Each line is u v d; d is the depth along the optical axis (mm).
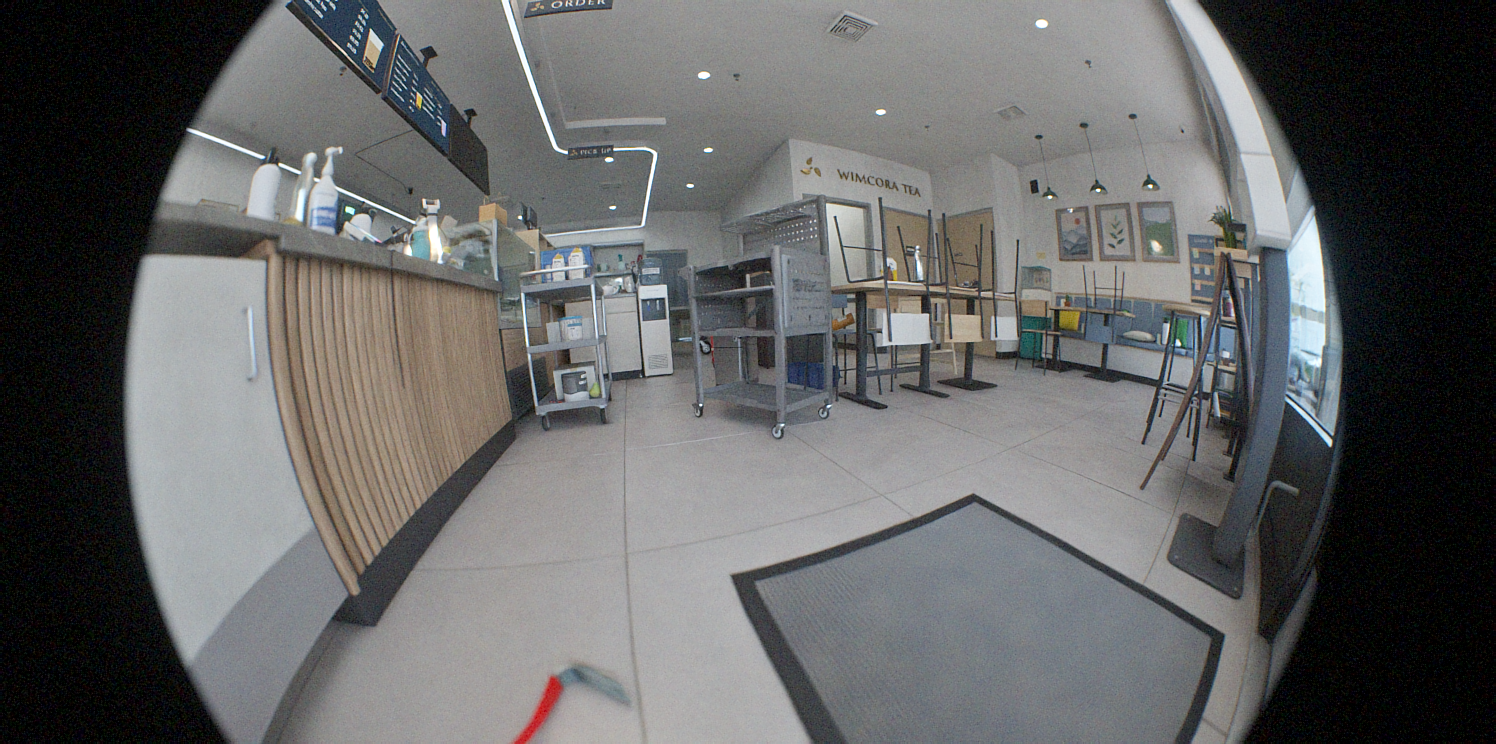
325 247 386
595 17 1411
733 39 1878
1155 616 303
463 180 3219
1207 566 288
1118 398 1833
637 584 747
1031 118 2204
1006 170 3426
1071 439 1278
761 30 1768
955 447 1388
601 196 5080
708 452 1555
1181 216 1410
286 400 309
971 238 4089
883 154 4010
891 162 4202
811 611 637
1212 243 1101
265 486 238
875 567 743
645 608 671
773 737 380
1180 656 179
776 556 836
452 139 1711
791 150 3783
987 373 3033
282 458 295
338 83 708
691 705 444
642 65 2113
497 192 3928
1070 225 2998
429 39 923
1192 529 428
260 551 188
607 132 3029
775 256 1440
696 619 642
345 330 526
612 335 3460
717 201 6295
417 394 874
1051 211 3219
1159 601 327
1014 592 559
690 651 560
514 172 3488
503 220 2011
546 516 1037
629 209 5997
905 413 1936
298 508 317
